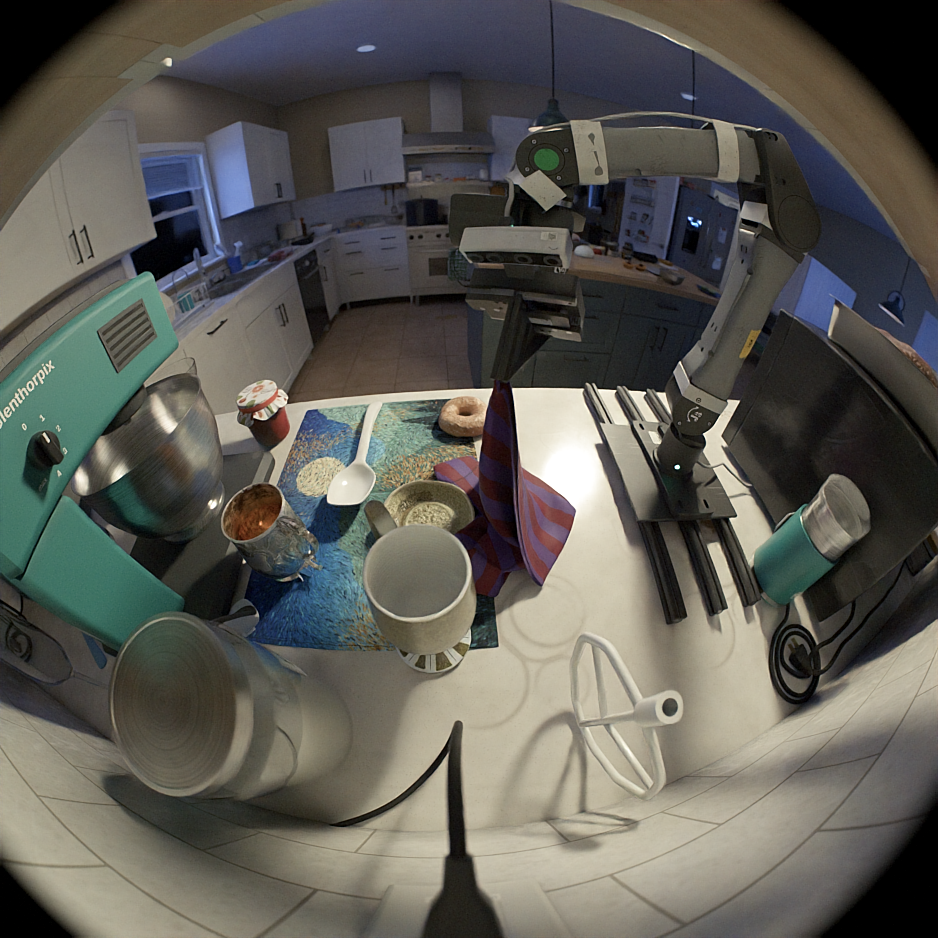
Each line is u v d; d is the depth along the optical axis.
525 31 0.745
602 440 0.506
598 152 0.175
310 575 0.359
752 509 0.400
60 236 0.376
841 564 0.221
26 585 0.100
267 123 1.732
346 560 0.379
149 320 0.231
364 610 0.338
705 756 0.200
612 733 0.192
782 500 0.346
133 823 0.062
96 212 0.493
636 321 1.509
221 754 0.097
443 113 1.963
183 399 0.368
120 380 0.207
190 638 0.135
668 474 0.403
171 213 1.201
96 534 0.185
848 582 0.204
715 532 0.380
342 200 2.840
